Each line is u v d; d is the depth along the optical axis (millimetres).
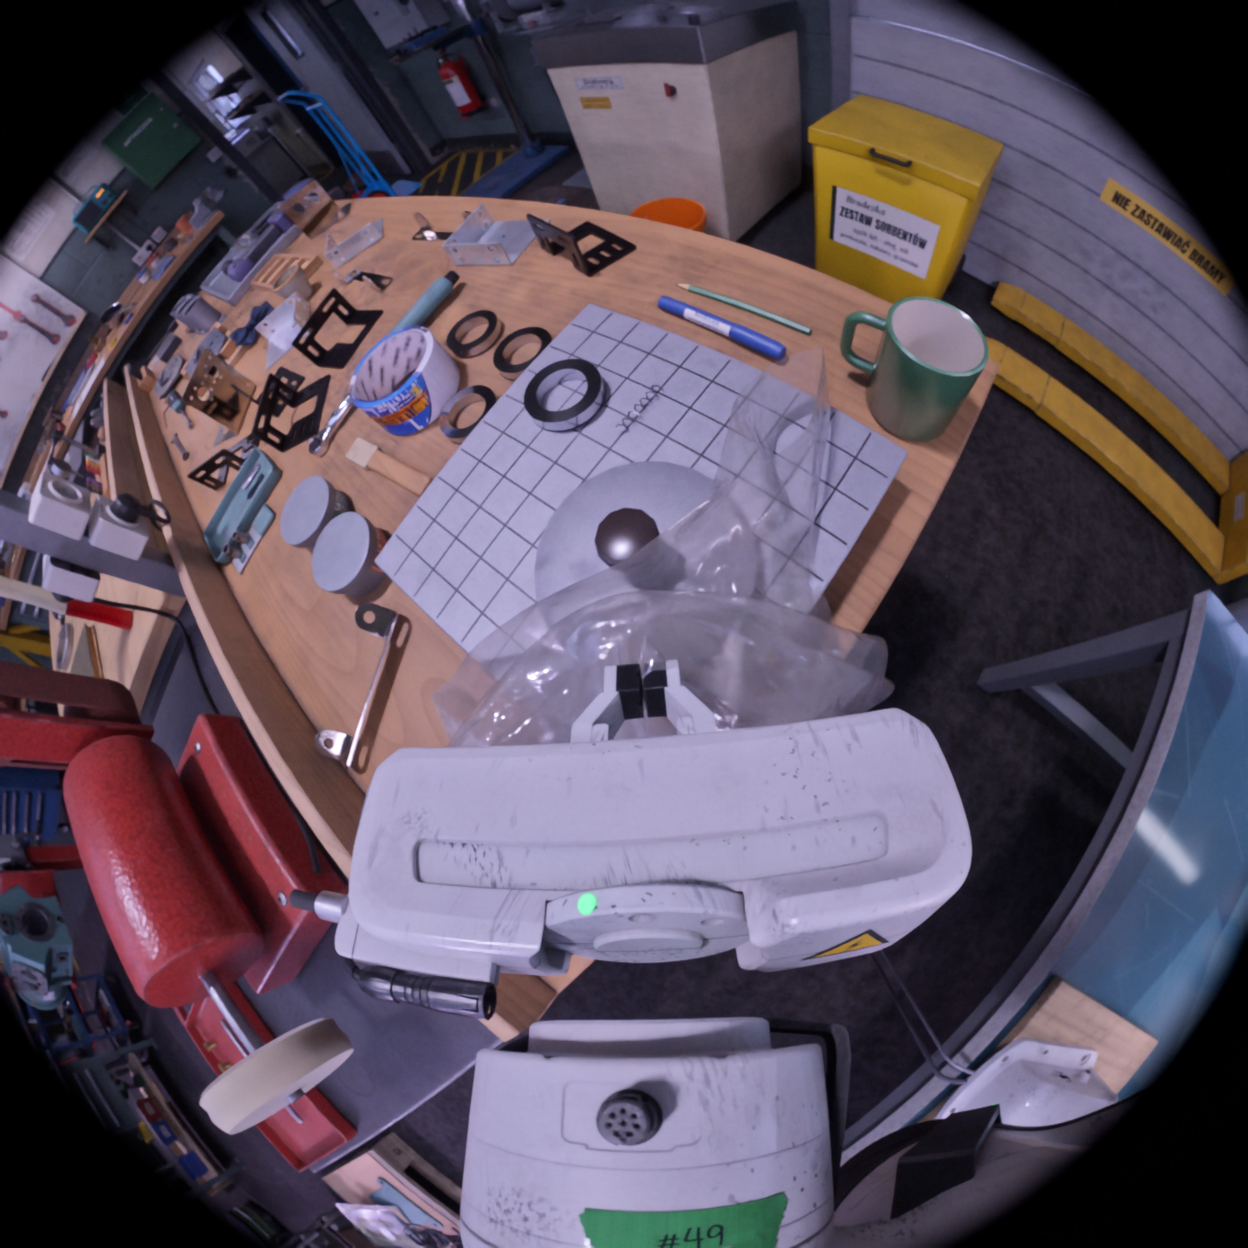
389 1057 332
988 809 916
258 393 596
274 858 339
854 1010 887
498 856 132
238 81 1616
